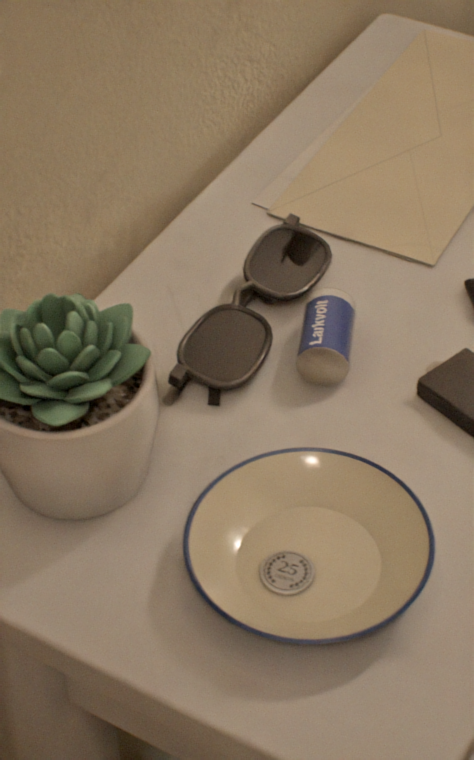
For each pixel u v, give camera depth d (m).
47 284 0.720
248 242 0.769
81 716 0.728
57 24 0.642
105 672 0.566
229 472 0.614
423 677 0.560
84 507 0.612
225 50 0.804
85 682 0.581
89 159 0.713
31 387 0.570
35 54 0.636
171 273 0.750
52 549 0.612
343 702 0.552
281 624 0.566
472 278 0.733
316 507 0.620
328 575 0.592
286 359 0.699
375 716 0.547
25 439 0.576
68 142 0.689
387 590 0.578
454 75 0.890
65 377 0.569
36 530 0.620
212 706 0.551
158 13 0.721
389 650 0.570
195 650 0.572
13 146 0.647
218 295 0.736
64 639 0.576
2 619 0.586
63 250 0.722
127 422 0.584
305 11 0.883
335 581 0.589
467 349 0.684
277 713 0.549
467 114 0.856
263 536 0.608
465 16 1.178
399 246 0.760
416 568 0.578
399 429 0.662
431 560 0.575
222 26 0.790
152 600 0.591
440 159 0.820
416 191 0.797
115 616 0.585
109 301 0.734
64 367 0.576
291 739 0.540
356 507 0.615
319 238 0.740
